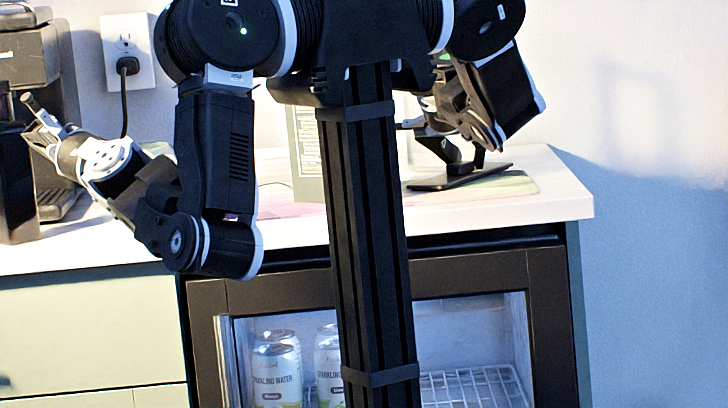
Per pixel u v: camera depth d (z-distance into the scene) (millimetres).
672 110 2844
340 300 2015
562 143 2850
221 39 1834
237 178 1824
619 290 2889
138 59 2781
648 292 2890
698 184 2864
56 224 2510
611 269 2883
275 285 2366
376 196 1968
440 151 2531
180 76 1877
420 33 1948
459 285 2370
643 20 2821
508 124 2197
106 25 2771
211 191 1805
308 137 2451
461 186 2484
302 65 1911
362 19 1910
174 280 2363
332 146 1972
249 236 1829
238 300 2369
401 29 1936
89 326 2371
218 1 1842
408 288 2000
